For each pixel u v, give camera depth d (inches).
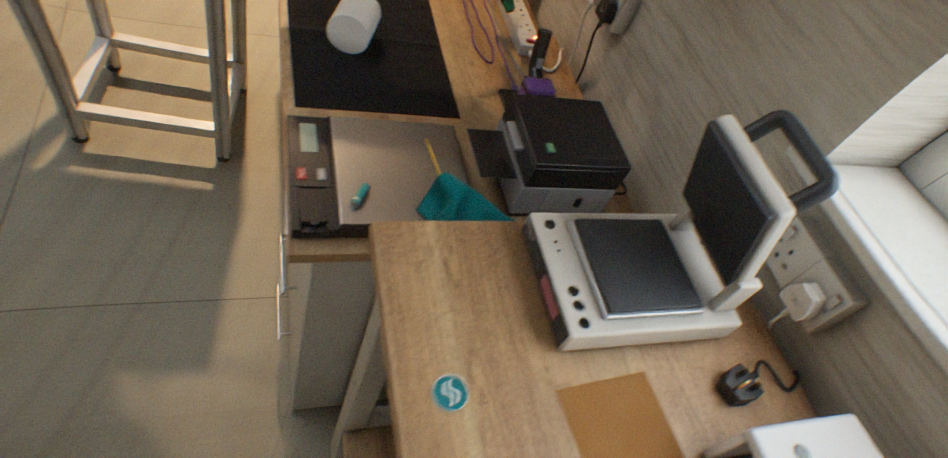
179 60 82.43
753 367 33.32
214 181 72.00
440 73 51.21
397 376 26.51
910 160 35.44
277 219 71.43
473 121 48.71
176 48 76.13
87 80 68.71
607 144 42.55
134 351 57.36
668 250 33.23
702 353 32.80
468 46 55.07
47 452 50.94
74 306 58.30
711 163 28.56
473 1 60.19
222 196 71.05
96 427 52.73
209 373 58.20
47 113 70.82
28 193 64.08
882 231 31.39
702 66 42.68
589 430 27.79
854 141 32.78
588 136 42.45
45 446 51.14
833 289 31.62
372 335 37.01
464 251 32.02
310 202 37.25
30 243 60.89
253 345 61.21
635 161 50.07
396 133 43.01
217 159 74.13
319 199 37.60
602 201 44.46
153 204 67.59
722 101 40.85
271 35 91.55
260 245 68.56
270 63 87.67
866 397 31.44
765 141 37.43
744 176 26.03
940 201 34.07
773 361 34.06
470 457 25.31
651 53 48.16
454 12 57.86
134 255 63.22
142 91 77.09
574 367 29.67
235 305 63.24
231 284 64.55
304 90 44.76
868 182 34.06
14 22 77.74
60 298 58.40
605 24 54.49
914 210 33.61
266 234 69.69
